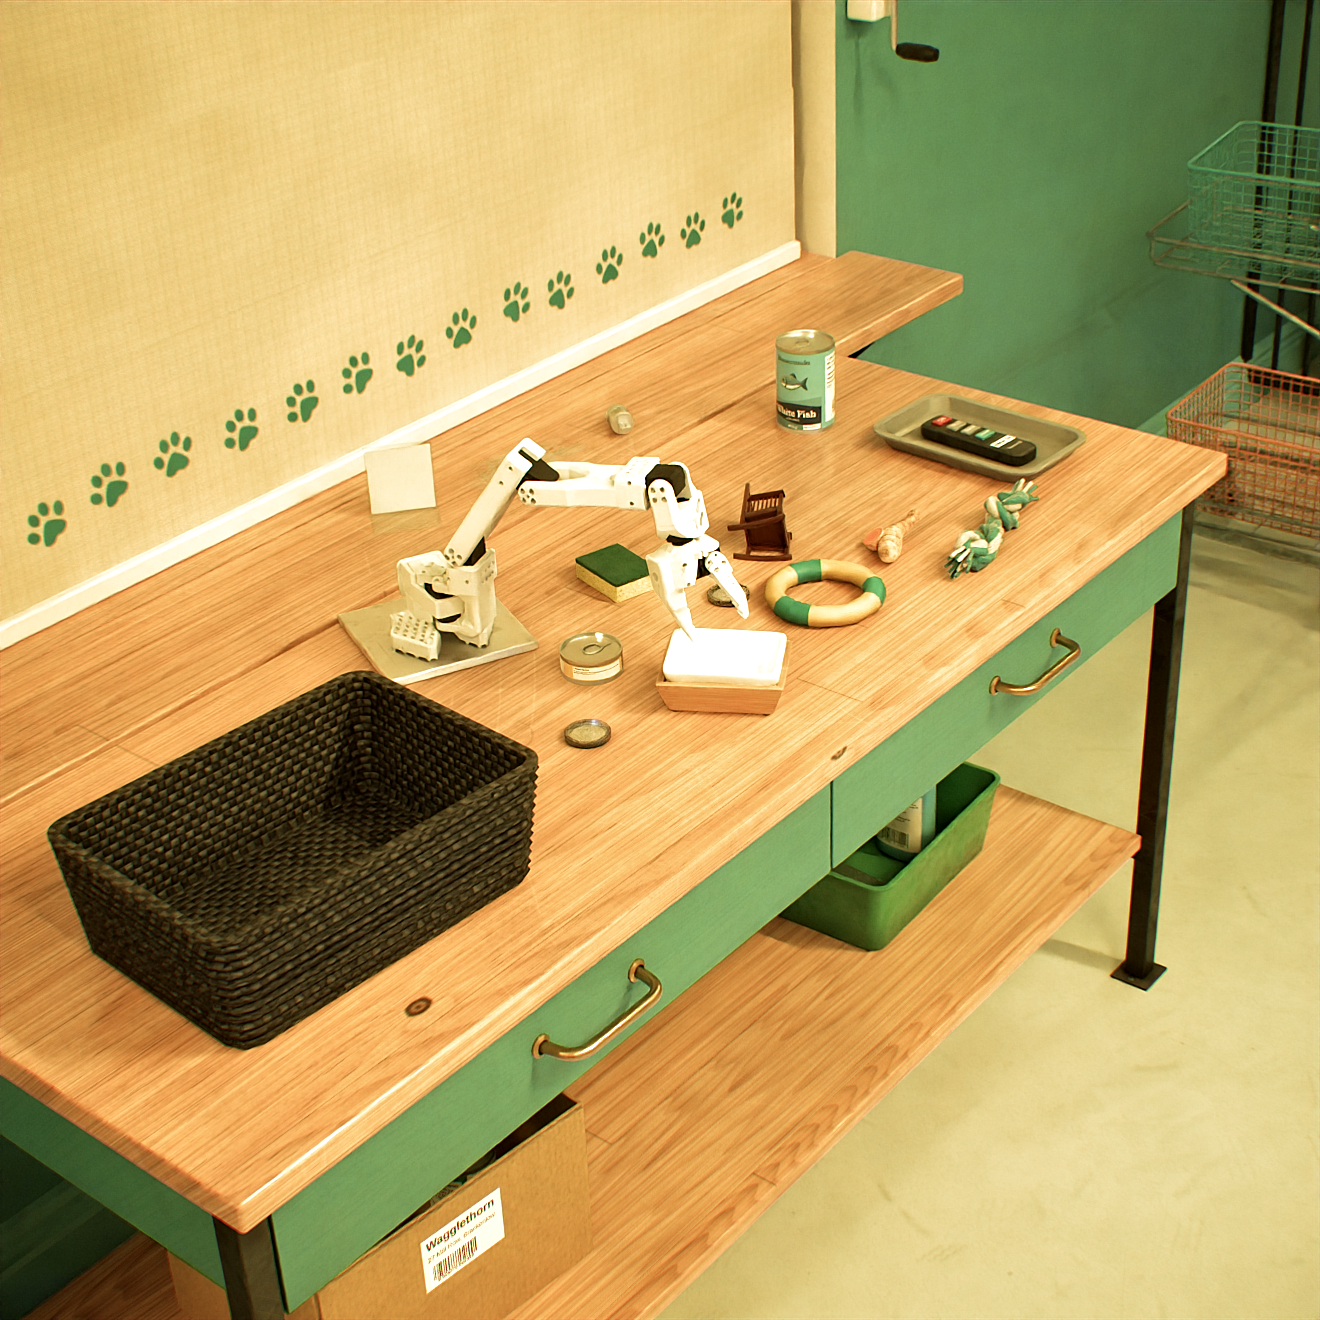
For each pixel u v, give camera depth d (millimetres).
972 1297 2473
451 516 2533
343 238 2529
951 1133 2711
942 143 3397
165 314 2355
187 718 2150
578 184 2824
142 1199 1741
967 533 2347
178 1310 2191
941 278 3154
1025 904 2728
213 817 1889
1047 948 3028
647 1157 2359
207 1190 1574
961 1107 2752
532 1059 1846
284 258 2466
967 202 3507
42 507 2295
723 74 3000
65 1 2145
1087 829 2865
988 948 2653
